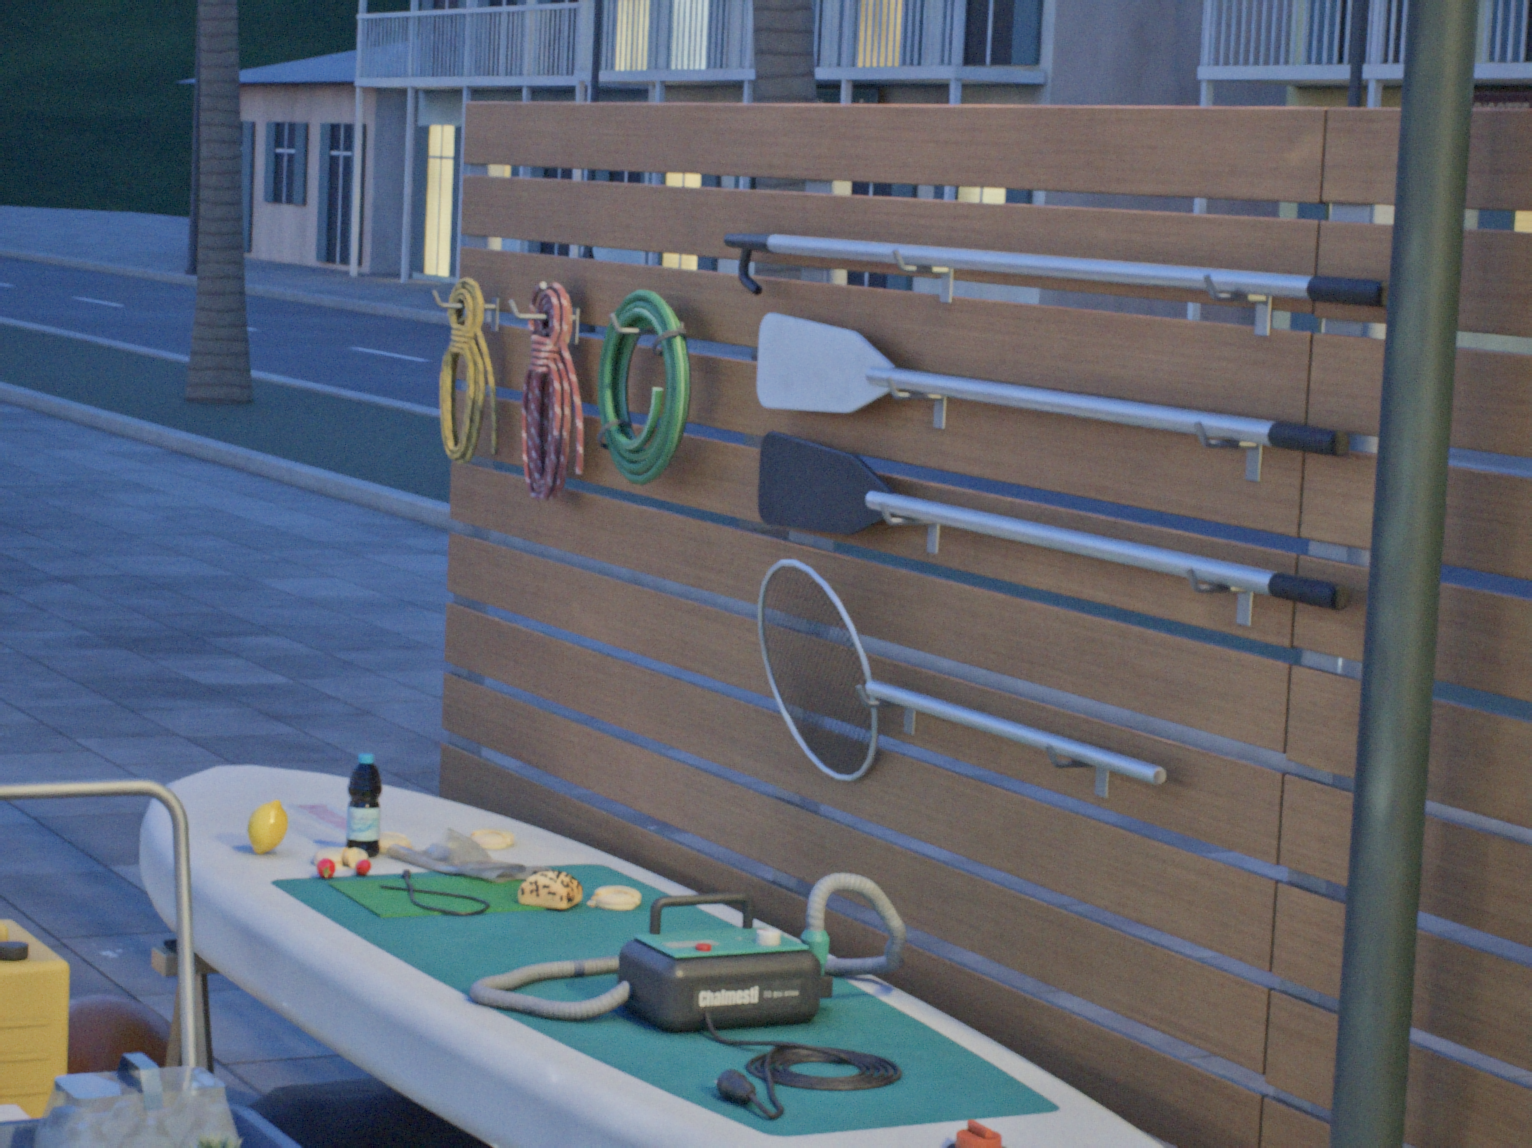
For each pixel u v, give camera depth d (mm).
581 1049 4545
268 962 5228
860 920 5310
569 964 4941
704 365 5749
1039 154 4827
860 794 5293
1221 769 4454
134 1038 6345
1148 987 4605
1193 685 4508
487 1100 4559
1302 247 4292
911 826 5157
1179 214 4527
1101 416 4595
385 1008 4844
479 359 6457
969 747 5007
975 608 4989
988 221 4949
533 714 6379
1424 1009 4093
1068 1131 4266
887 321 5208
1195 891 4507
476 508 6608
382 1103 6273
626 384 5906
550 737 6312
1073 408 4651
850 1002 4878
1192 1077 4517
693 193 5780
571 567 6225
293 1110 6255
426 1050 4713
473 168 6646
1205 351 4477
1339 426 4229
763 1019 4698
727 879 5690
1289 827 4326
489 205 6540
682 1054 4544
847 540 5323
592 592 6146
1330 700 4249
